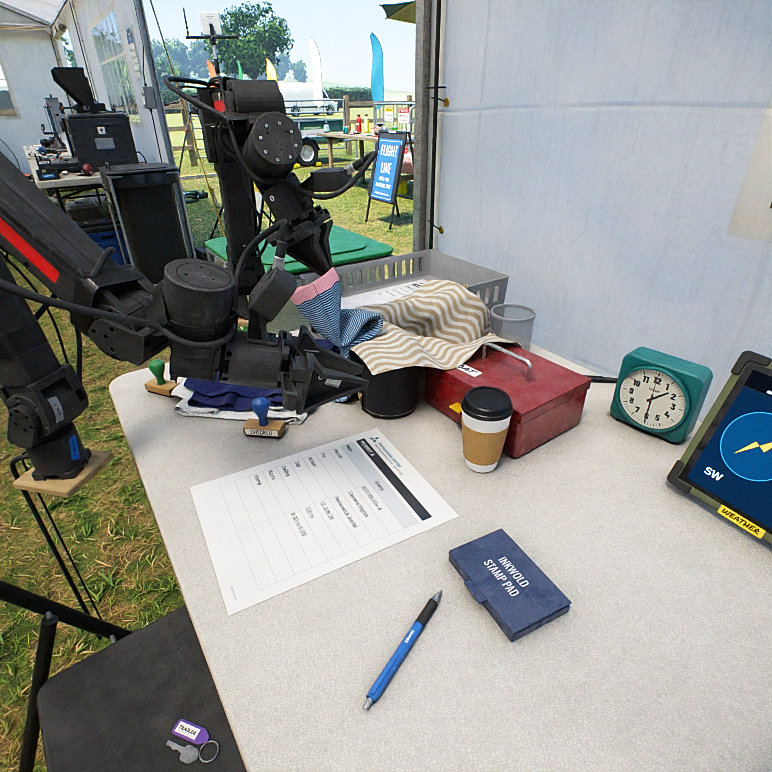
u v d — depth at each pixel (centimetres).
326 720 40.6
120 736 65.8
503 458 69.9
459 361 77.3
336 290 73.9
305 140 970.9
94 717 67.9
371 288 111.6
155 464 69.5
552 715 40.7
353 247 137.7
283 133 60.9
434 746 38.9
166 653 75.8
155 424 78.1
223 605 50.0
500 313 102.1
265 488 64.9
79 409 63.2
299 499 63.1
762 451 55.6
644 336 91.1
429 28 112.1
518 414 65.7
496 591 49.2
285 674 43.9
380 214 580.7
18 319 56.1
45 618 71.0
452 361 77.7
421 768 37.6
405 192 691.0
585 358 103.7
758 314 74.6
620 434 74.5
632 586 51.4
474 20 101.7
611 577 52.4
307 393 52.9
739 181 71.5
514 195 106.6
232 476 67.1
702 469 60.2
